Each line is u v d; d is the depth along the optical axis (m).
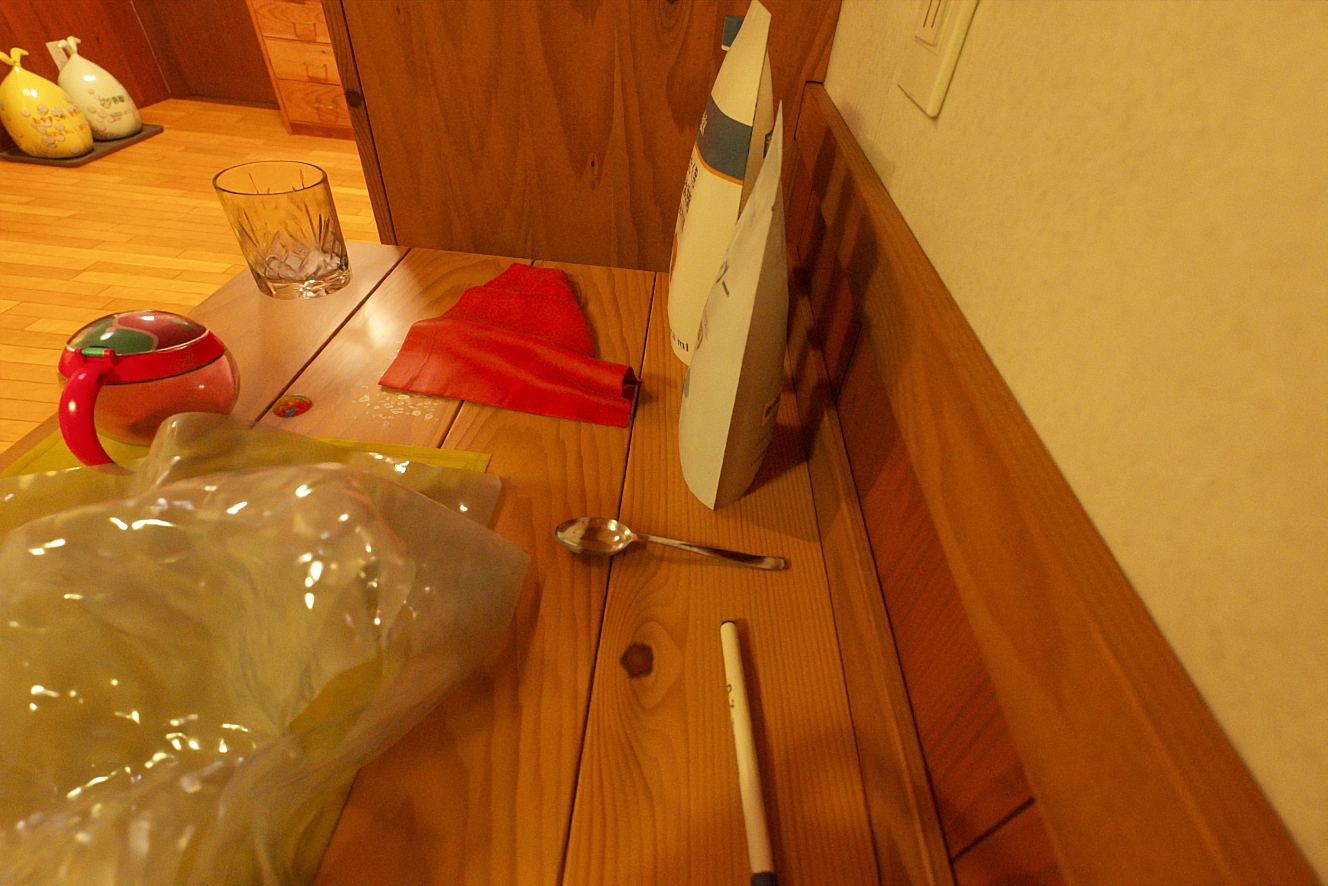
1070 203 0.199
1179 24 0.163
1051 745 0.157
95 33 3.161
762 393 0.343
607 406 0.461
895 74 0.387
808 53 0.582
